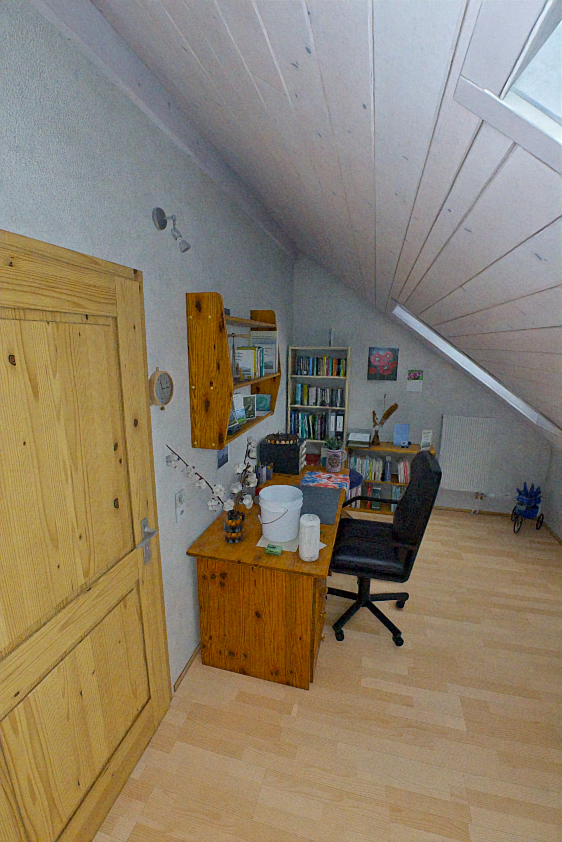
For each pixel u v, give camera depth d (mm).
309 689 1888
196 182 1773
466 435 3708
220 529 2086
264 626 1866
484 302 1107
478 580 2791
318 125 784
